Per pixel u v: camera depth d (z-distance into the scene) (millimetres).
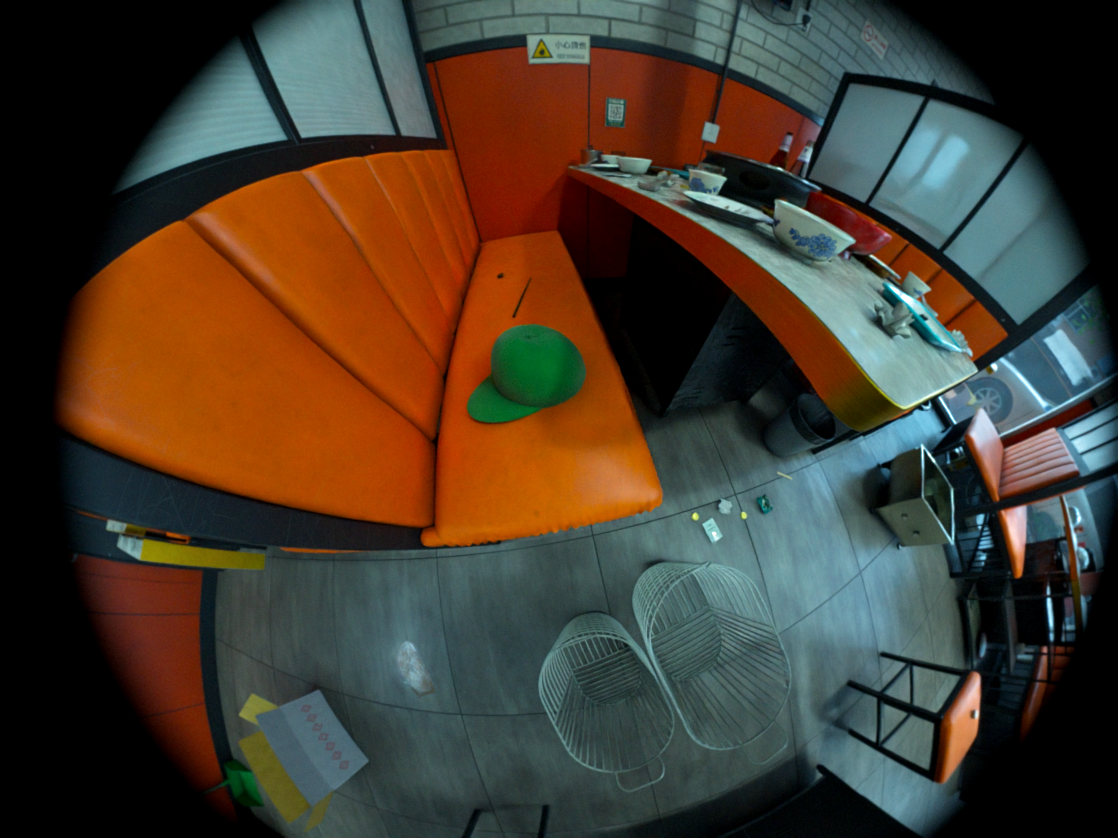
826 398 125
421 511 323
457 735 383
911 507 513
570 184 765
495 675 507
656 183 280
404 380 323
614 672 524
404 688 440
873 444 880
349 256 184
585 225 969
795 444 730
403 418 319
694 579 656
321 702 312
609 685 504
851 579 585
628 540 723
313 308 148
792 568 642
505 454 372
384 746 300
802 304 124
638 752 379
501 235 926
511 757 361
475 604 614
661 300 699
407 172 271
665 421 930
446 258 526
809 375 136
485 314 557
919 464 544
